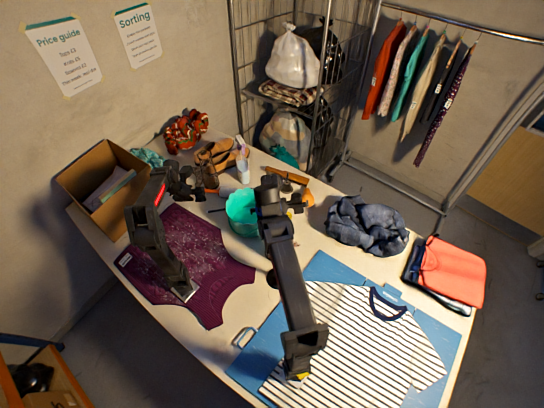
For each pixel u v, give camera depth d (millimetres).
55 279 1349
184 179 970
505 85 1386
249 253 1083
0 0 684
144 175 1089
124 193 1032
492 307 1714
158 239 649
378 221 1058
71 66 925
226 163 1331
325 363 813
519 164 1679
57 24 811
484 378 1421
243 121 2248
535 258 1962
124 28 1021
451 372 777
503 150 1702
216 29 1466
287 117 1993
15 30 736
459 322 886
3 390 908
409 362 800
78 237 1390
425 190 2374
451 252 979
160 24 1157
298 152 2136
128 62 1140
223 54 1640
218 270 1019
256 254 1080
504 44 1262
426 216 2254
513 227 2020
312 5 1817
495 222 2122
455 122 1774
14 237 1042
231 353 845
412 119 1563
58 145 1050
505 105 1456
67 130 1055
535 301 1724
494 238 2101
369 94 1589
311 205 1197
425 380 757
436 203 2347
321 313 921
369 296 956
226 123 2075
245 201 1191
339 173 2557
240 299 966
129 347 1567
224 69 1729
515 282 1830
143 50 1167
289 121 1994
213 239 1102
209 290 967
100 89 1095
